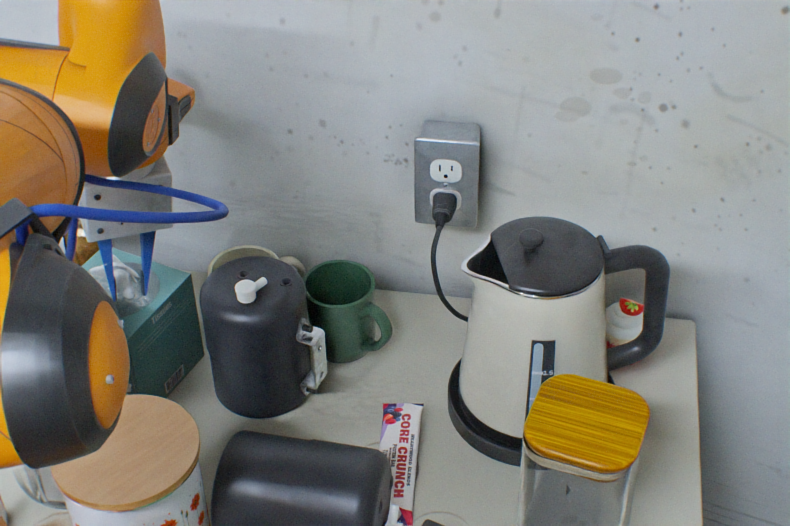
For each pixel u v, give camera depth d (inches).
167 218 29.38
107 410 25.27
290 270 50.66
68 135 30.60
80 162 31.38
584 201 53.99
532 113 51.50
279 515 44.61
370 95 52.28
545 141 52.29
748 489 64.15
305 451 45.47
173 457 42.67
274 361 50.22
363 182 55.37
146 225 46.81
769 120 49.91
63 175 29.61
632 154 52.00
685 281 55.96
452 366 54.69
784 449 61.82
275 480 44.78
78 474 42.22
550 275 45.94
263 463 45.17
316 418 52.49
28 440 24.35
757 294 55.76
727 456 62.85
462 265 47.07
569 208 54.37
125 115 38.12
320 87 52.45
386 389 53.70
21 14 52.73
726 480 64.01
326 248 58.33
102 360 24.88
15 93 29.72
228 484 44.99
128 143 38.51
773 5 46.76
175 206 58.22
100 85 38.02
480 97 51.42
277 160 55.39
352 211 56.58
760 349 57.84
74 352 24.26
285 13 50.42
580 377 45.43
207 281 50.32
